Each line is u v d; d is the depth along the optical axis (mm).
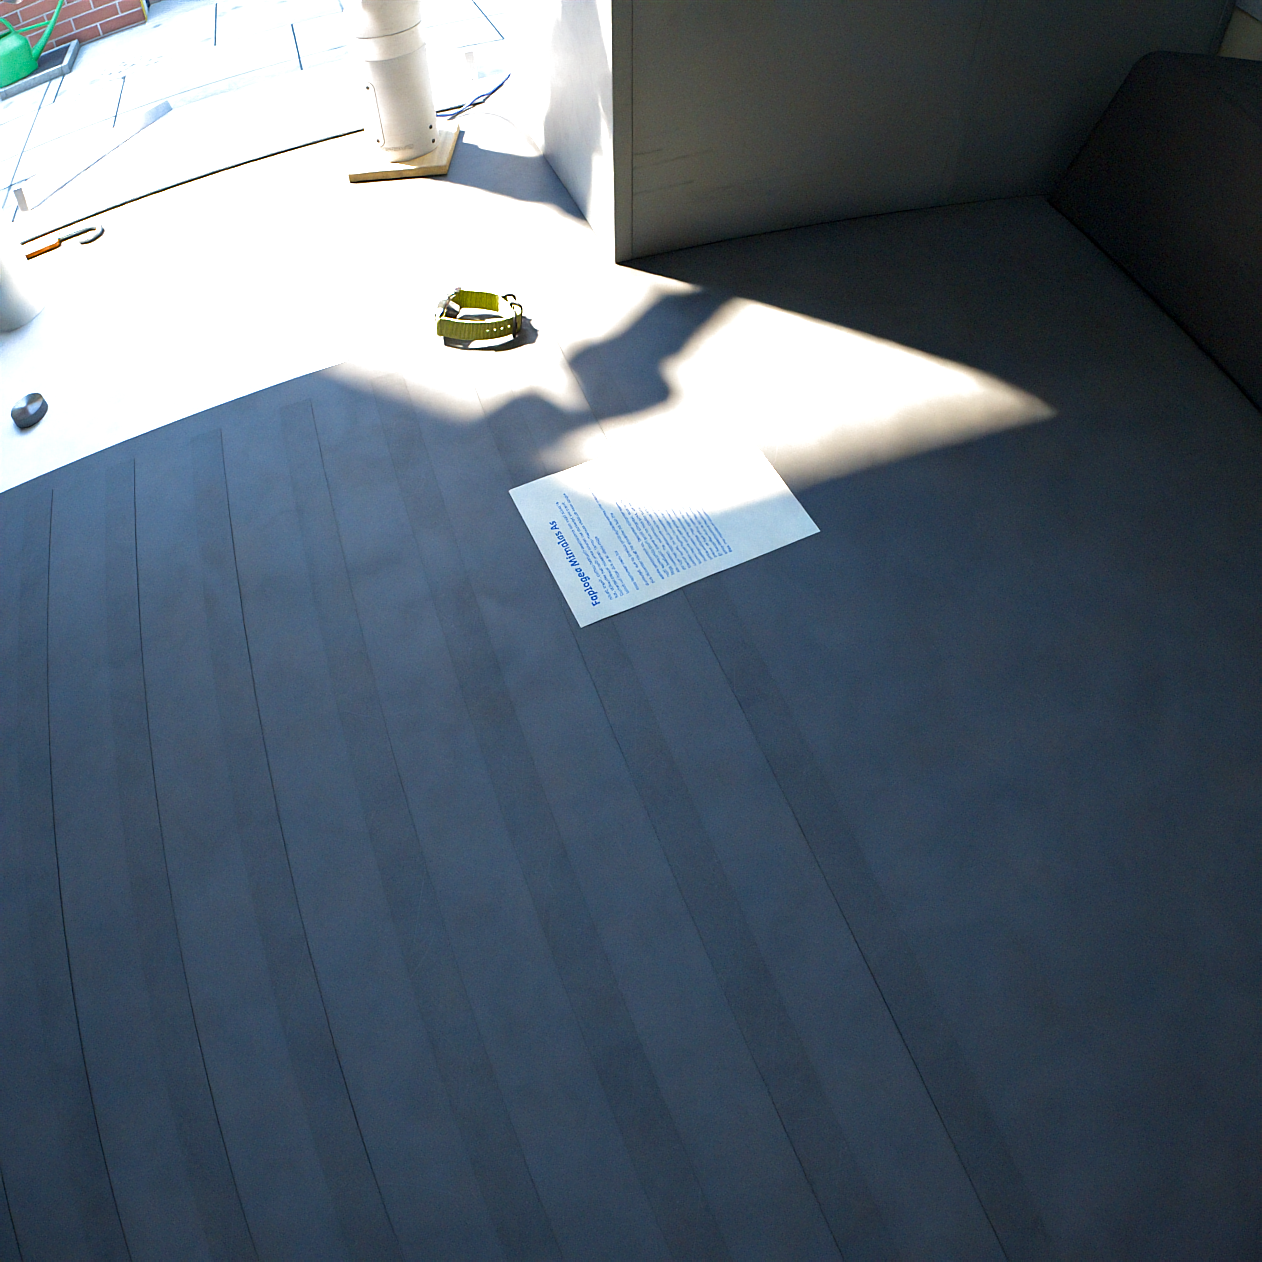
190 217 972
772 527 713
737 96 774
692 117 779
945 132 889
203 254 925
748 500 727
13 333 865
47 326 867
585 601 671
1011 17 775
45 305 890
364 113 948
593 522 712
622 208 841
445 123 1050
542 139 1001
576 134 868
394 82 904
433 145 1007
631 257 897
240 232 946
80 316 873
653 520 712
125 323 861
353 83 1467
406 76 905
